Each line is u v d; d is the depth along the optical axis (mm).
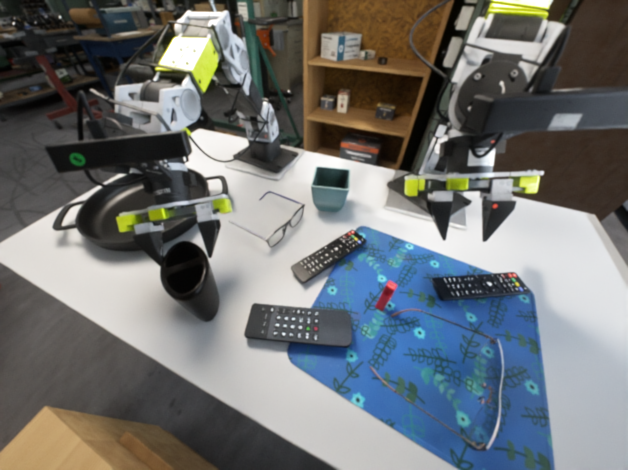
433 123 1253
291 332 362
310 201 621
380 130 1629
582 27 852
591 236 535
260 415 308
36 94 3301
